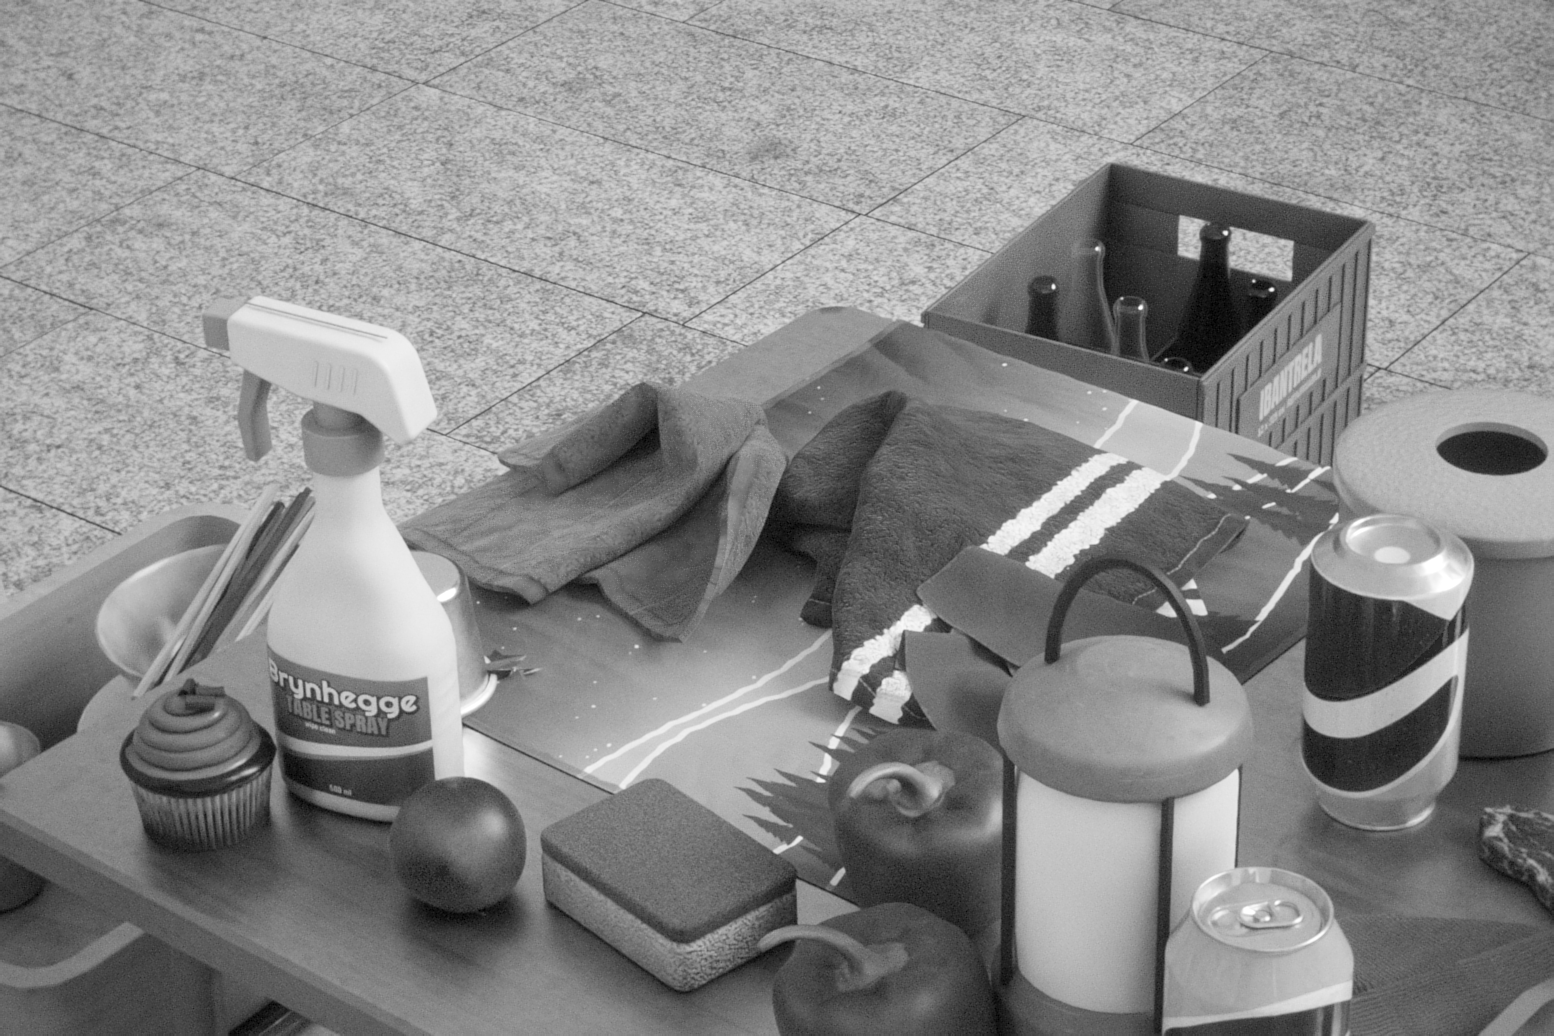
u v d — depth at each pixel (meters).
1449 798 1.612
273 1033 1.980
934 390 1.937
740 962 1.516
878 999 1.394
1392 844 1.583
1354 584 1.532
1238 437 1.881
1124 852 1.358
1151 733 1.344
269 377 1.534
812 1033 1.396
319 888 1.570
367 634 1.565
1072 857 1.366
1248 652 1.713
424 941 1.537
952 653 1.681
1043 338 3.082
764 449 1.773
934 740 1.531
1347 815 1.593
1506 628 1.599
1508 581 1.587
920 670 1.670
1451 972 1.479
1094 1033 1.396
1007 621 1.697
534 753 1.653
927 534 1.719
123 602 2.086
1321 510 1.823
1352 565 1.537
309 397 1.530
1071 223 3.331
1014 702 1.371
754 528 1.748
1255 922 1.329
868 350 1.976
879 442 1.792
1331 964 1.321
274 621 1.588
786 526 1.785
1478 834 1.588
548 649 1.726
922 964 1.402
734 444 1.831
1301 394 3.205
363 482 1.547
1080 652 1.378
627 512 1.792
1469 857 1.574
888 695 1.661
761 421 1.889
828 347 1.982
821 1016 1.395
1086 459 1.797
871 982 1.406
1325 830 1.593
